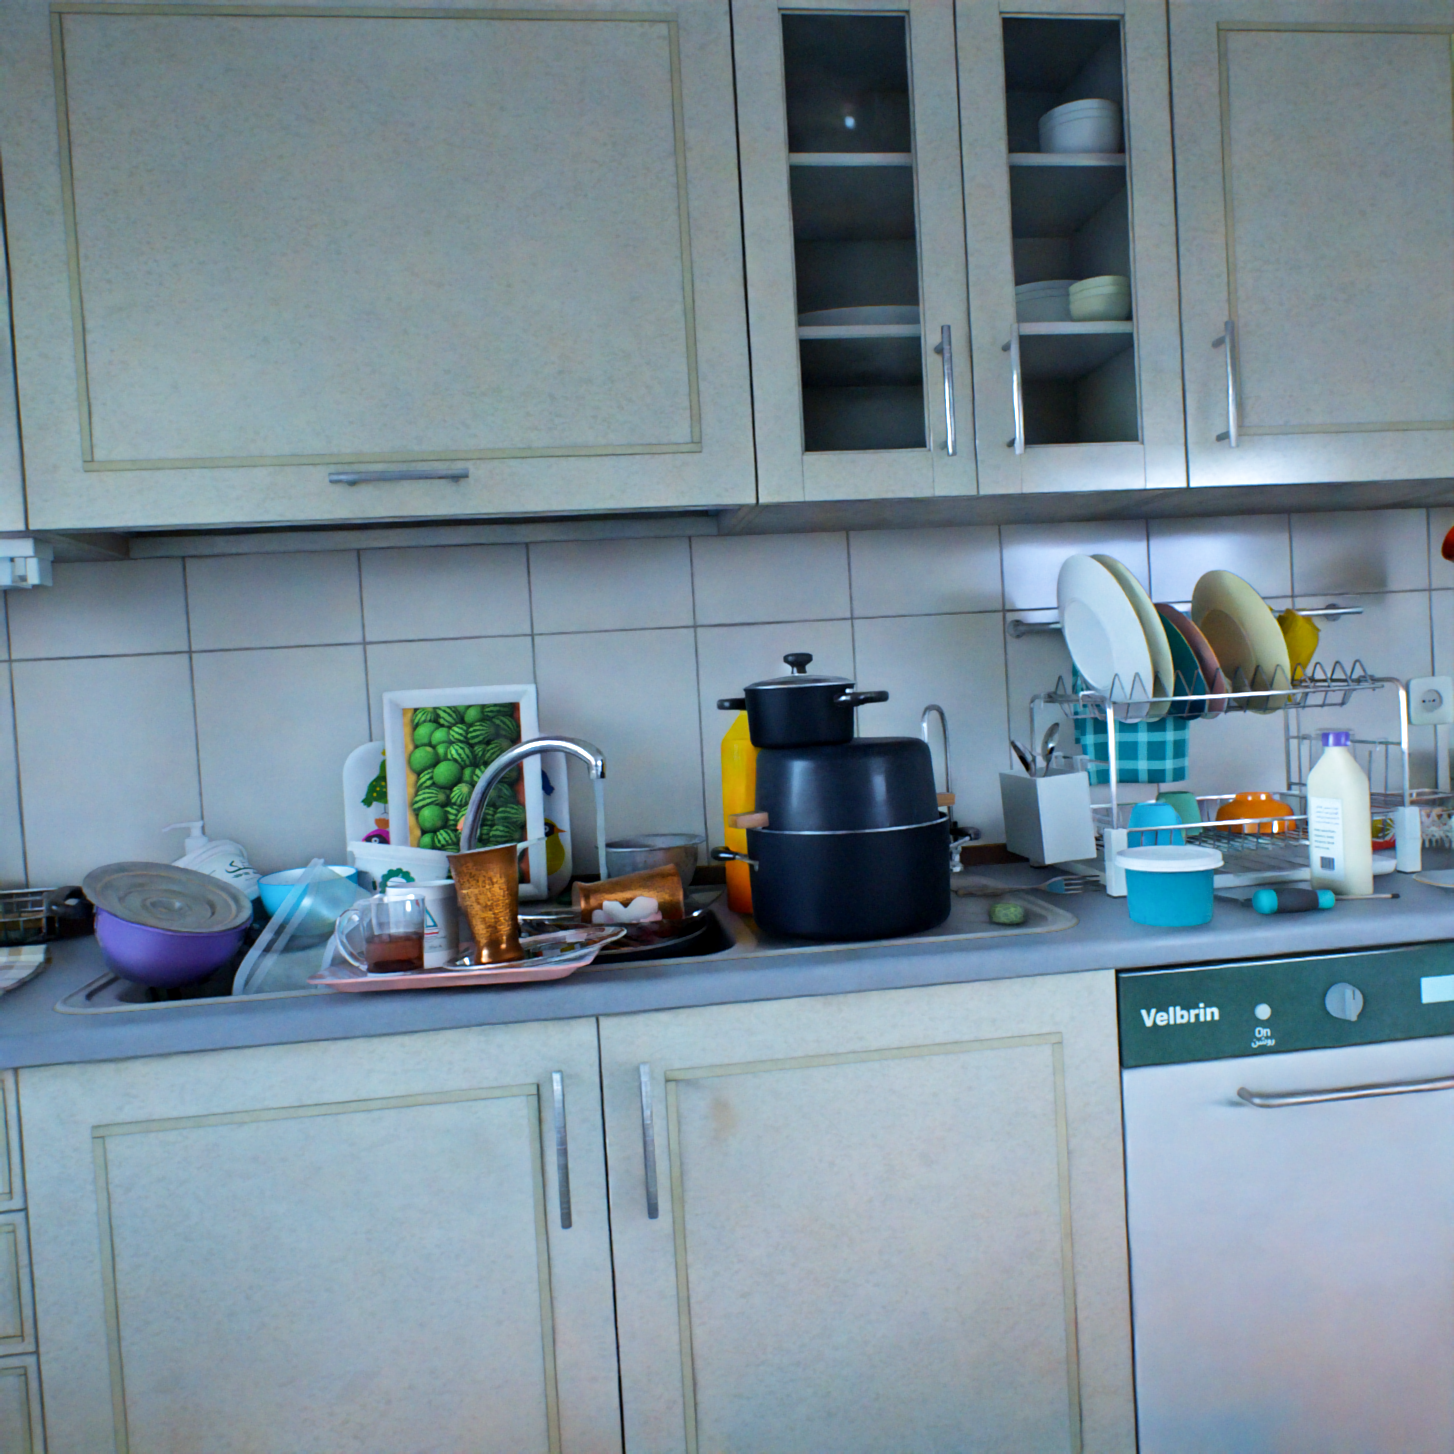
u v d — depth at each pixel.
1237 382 1.666
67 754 1.795
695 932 1.677
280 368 1.503
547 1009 1.300
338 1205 1.297
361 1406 1.306
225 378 1.494
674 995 1.318
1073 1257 1.408
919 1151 1.380
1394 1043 1.457
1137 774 1.948
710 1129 1.348
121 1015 1.289
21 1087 1.252
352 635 1.843
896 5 1.591
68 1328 1.264
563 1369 1.334
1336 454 1.690
